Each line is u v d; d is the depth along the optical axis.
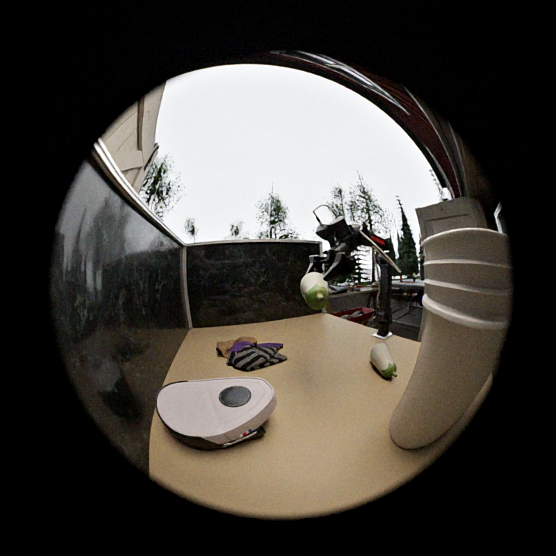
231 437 0.151
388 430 0.134
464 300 0.060
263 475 0.079
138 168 0.265
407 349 0.457
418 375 0.137
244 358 0.526
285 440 0.195
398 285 1.988
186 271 0.920
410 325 1.731
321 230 0.421
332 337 0.760
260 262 1.087
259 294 1.096
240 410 0.206
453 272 0.083
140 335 0.282
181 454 0.070
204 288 0.970
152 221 0.374
